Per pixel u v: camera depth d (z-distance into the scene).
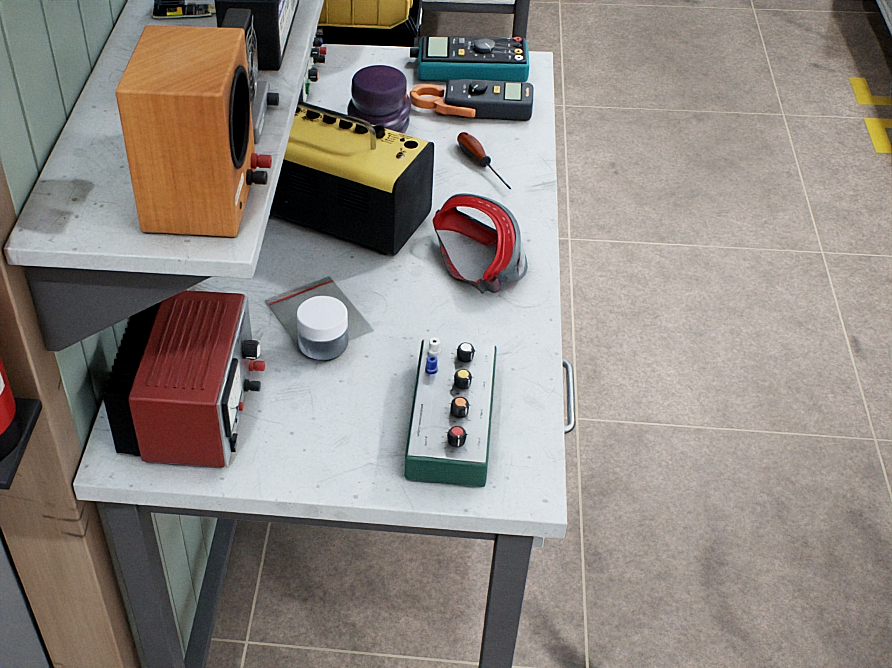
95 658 1.548
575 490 2.268
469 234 1.562
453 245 1.560
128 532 1.370
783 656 1.998
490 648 1.455
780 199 2.907
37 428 1.213
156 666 1.592
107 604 1.462
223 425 1.241
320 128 1.540
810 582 2.102
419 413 1.283
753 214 2.867
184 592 1.914
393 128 1.701
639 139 3.110
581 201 2.924
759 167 3.005
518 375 1.383
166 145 0.974
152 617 1.501
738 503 2.234
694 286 2.684
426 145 1.505
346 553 2.177
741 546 2.163
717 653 2.005
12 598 1.483
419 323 1.452
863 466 2.290
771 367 2.491
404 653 2.023
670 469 2.299
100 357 1.368
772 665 1.986
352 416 1.343
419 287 1.501
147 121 0.959
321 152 1.501
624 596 2.093
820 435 2.351
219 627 2.071
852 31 3.479
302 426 1.334
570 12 3.609
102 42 1.298
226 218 1.022
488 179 1.663
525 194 1.635
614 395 2.446
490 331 1.438
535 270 1.518
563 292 2.682
